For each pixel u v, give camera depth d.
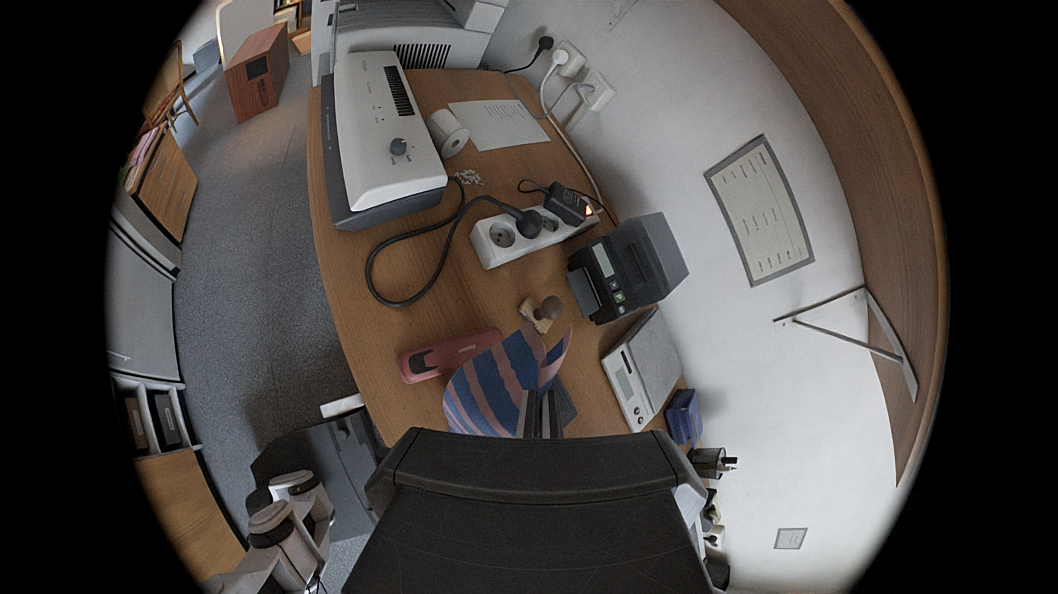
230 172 0.607
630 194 0.522
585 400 0.377
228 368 0.514
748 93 0.223
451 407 0.212
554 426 0.097
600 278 0.382
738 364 0.417
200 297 0.451
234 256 0.623
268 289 0.727
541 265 0.407
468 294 0.334
